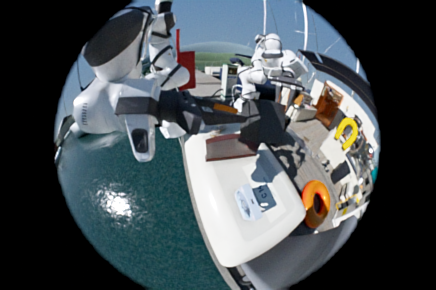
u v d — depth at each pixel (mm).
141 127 91
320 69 1181
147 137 97
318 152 1298
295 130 1754
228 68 1793
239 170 426
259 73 511
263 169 429
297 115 1886
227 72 1868
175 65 318
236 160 464
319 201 635
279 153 1279
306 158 1202
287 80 224
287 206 286
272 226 236
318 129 1993
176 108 126
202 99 177
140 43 56
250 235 223
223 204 321
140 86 80
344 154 669
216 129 622
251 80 585
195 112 113
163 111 118
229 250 189
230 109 219
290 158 1212
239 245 198
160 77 302
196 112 114
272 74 332
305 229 438
